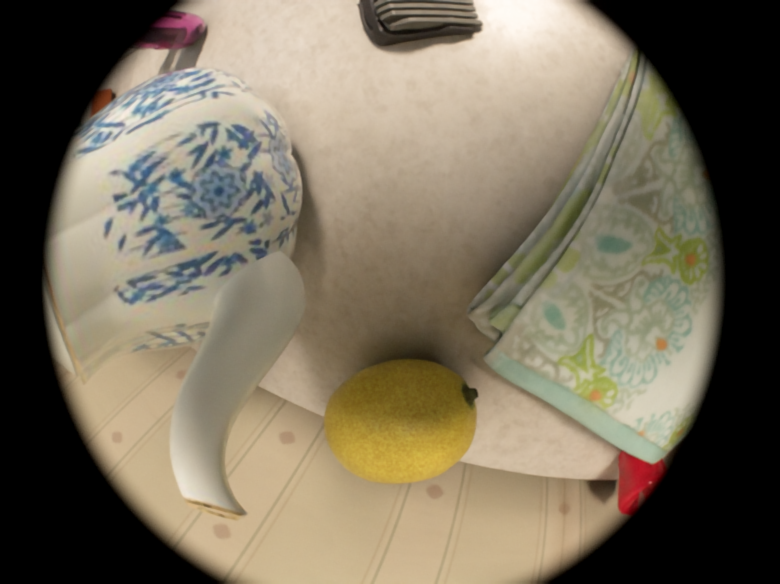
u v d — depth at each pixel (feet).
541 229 0.372
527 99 0.387
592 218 0.297
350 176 0.523
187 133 0.266
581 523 0.537
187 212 0.278
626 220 0.281
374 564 0.472
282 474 0.659
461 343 0.584
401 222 0.529
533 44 0.342
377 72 0.437
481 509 0.634
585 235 0.307
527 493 0.675
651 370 0.346
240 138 0.317
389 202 0.522
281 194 0.383
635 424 0.370
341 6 0.394
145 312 0.274
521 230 0.473
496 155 0.440
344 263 0.592
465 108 0.425
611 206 0.285
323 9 0.403
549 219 0.362
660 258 0.303
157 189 0.251
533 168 0.429
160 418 0.672
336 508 0.604
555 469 0.651
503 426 0.636
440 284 0.551
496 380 0.593
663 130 0.220
